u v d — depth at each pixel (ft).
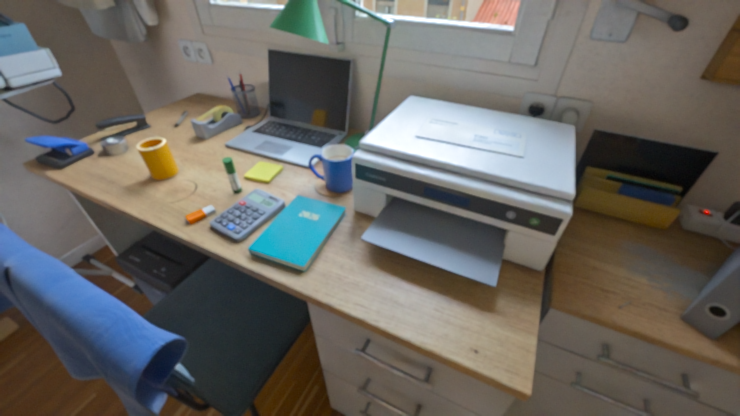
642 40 2.167
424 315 1.783
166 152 2.690
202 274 3.183
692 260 2.186
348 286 1.931
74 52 4.407
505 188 1.875
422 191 2.061
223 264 3.263
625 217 2.500
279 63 3.405
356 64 3.199
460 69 2.794
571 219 2.510
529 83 2.616
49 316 1.297
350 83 3.179
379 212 2.357
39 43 4.063
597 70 2.376
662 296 1.959
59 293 1.321
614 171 2.547
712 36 2.004
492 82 2.738
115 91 4.997
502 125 2.392
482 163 1.975
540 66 2.525
